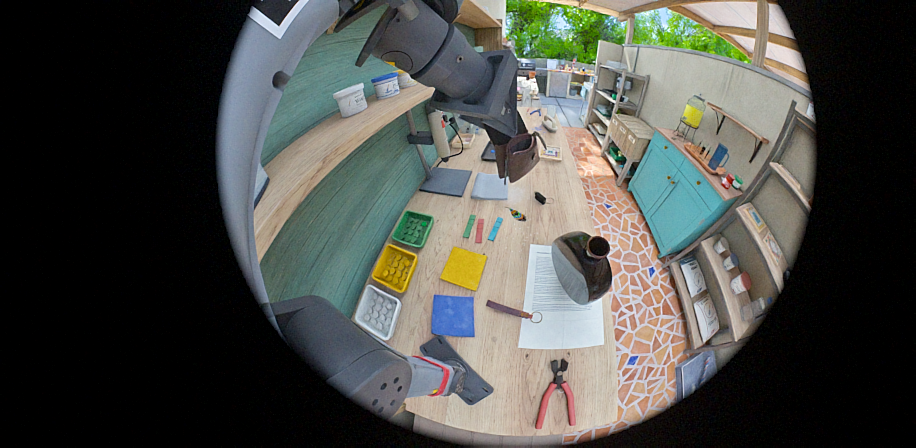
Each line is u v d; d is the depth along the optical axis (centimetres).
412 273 32.2
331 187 22.7
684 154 89.3
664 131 120.0
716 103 73.7
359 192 31.7
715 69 67.3
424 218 48.6
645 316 60.0
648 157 139.4
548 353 18.6
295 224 11.5
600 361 14.4
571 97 501.1
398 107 23.4
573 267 26.1
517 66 16.1
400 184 50.4
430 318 23.8
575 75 505.2
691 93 102.9
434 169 69.9
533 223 51.1
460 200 58.0
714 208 55.0
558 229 48.9
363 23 23.8
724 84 61.3
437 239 43.8
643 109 190.4
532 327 24.5
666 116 144.9
